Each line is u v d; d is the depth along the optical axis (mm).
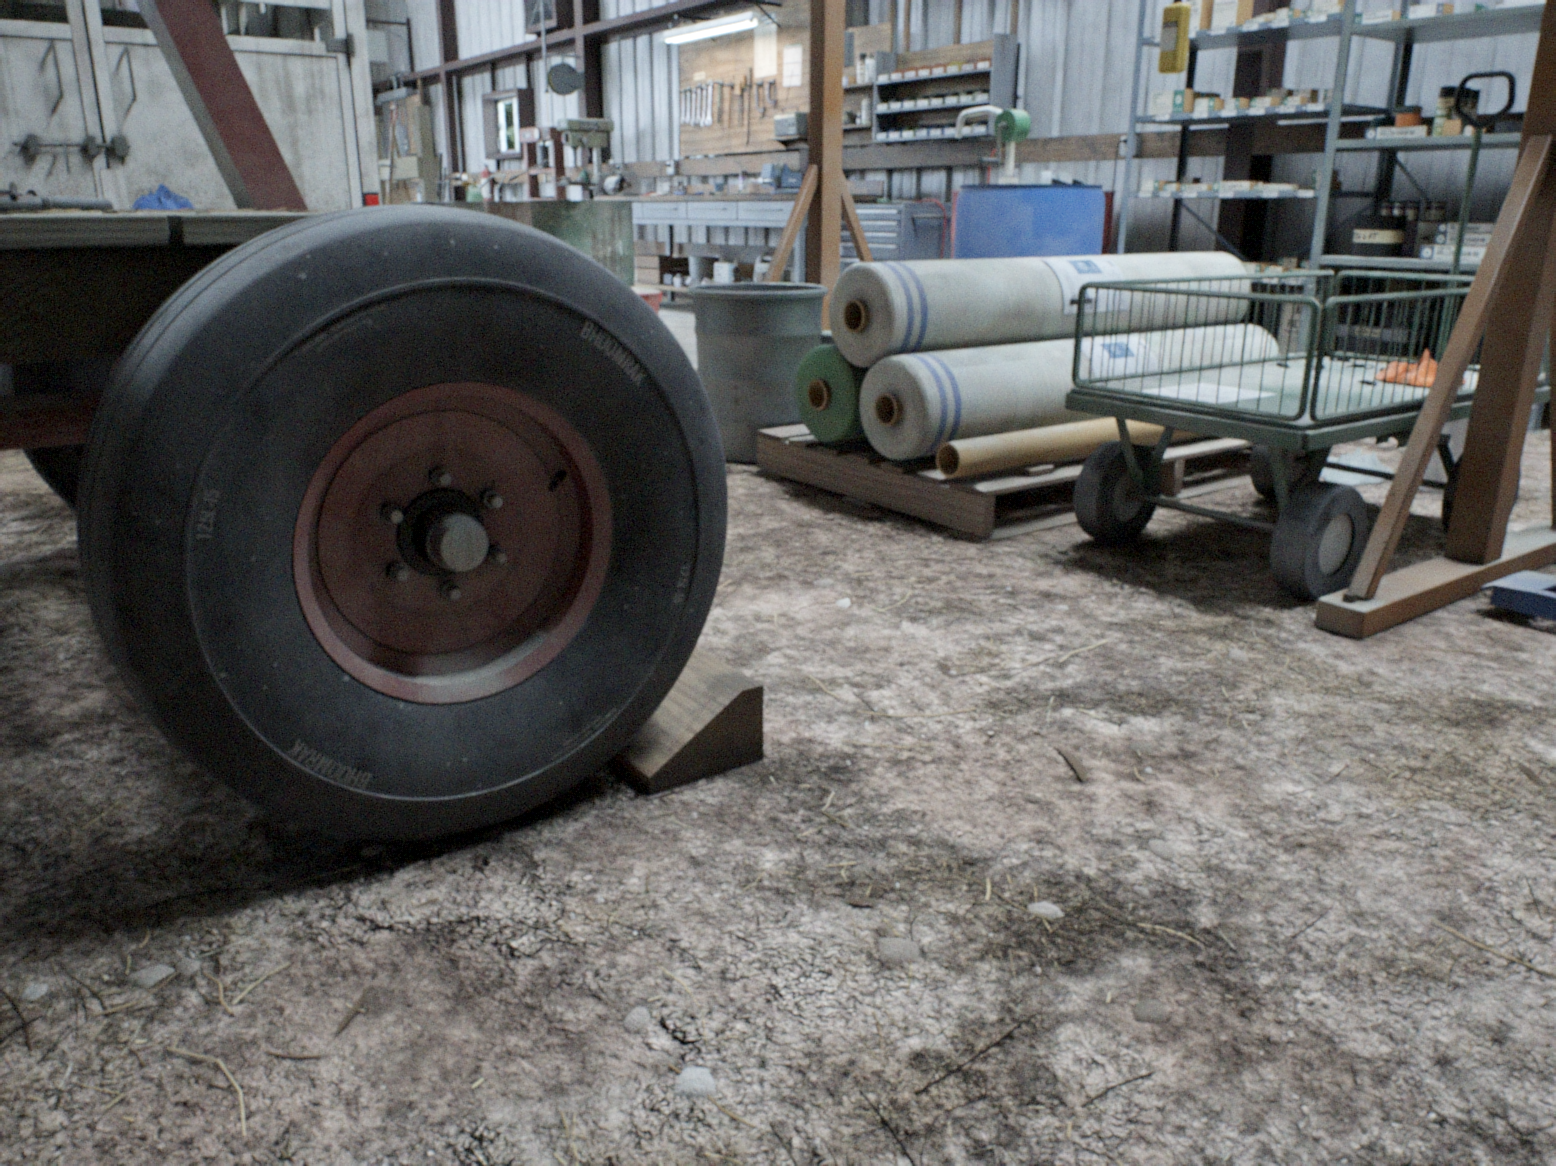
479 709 1490
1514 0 4341
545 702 1529
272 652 1292
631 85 10816
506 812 1537
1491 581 2565
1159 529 3042
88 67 4189
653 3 10264
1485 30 4610
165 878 1444
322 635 1355
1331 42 5529
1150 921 1364
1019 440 2990
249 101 1904
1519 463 2505
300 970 1271
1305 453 3269
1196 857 1500
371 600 1453
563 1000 1226
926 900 1406
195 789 1666
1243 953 1305
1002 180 4681
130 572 1198
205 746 1286
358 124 4775
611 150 10872
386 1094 1093
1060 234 4340
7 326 1415
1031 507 3262
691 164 9871
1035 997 1232
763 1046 1159
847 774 1720
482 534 1437
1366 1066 1130
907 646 2223
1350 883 1441
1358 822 1585
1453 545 2576
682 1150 1030
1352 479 3544
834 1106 1081
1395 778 1709
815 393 3344
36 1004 1211
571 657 1550
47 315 1436
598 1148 1031
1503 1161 1015
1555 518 2842
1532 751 1794
